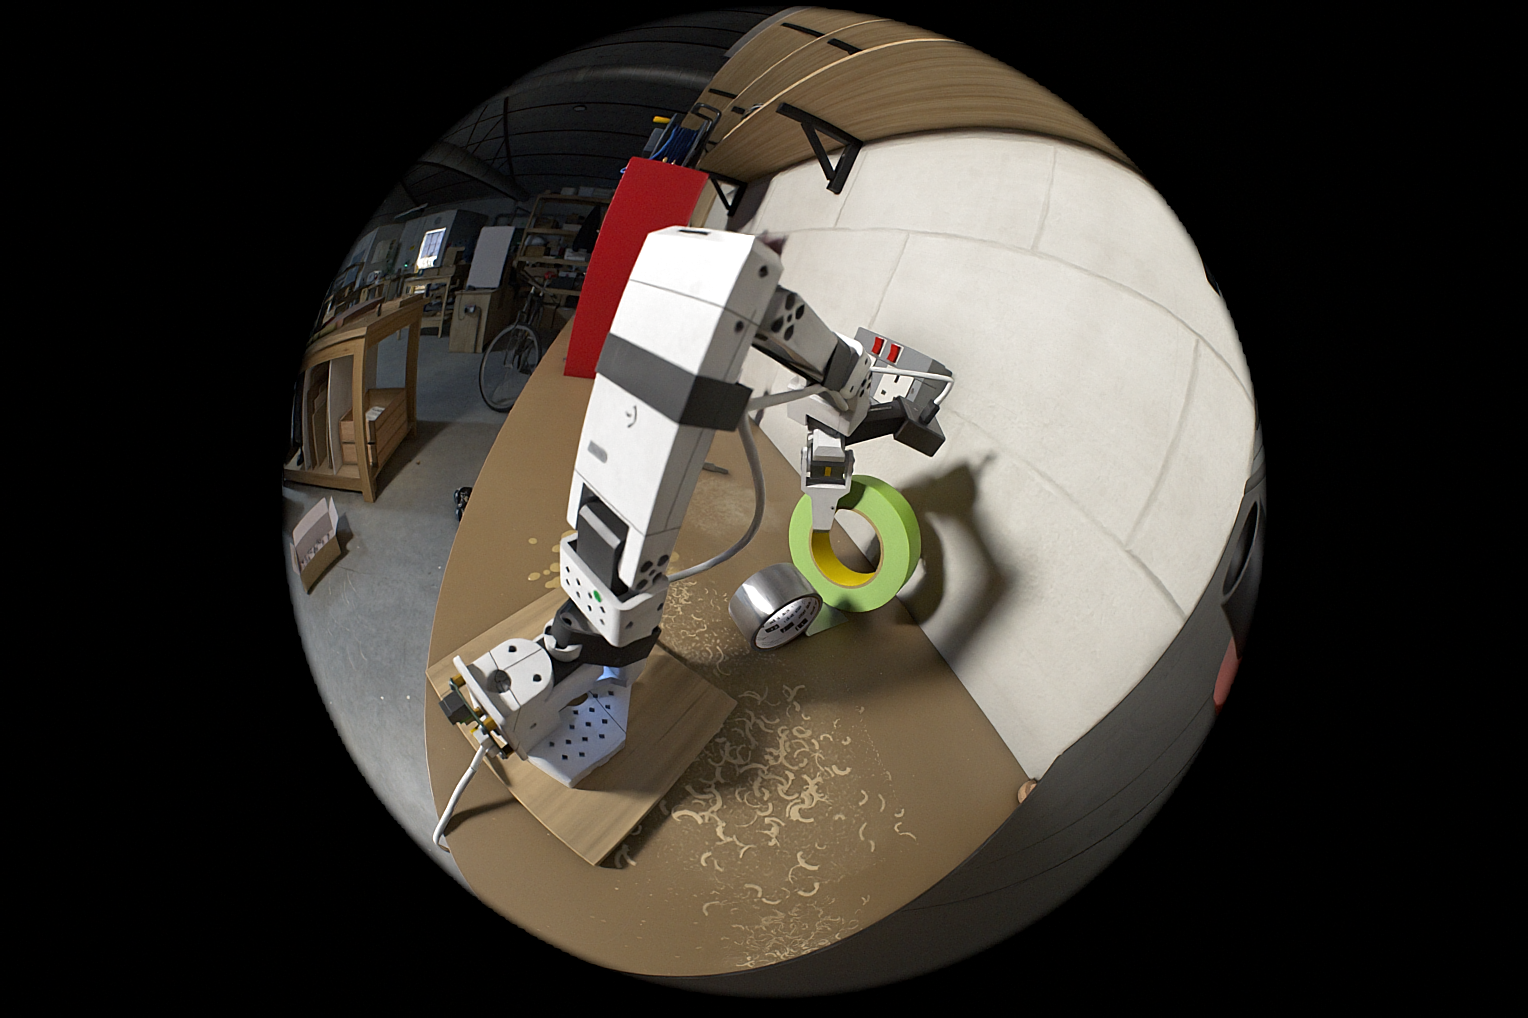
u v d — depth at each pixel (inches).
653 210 21.59
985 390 13.85
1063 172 7.20
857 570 18.28
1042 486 11.54
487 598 9.18
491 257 102.22
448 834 2.40
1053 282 10.16
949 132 12.44
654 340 4.67
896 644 14.53
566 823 4.84
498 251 102.49
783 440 27.86
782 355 8.12
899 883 5.52
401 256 149.13
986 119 8.88
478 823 3.52
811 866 5.95
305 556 15.78
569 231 149.83
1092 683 8.39
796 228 28.31
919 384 14.97
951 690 12.98
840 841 6.80
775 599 10.83
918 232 16.47
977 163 11.68
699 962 2.33
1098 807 2.02
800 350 6.13
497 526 11.75
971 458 14.51
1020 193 10.14
